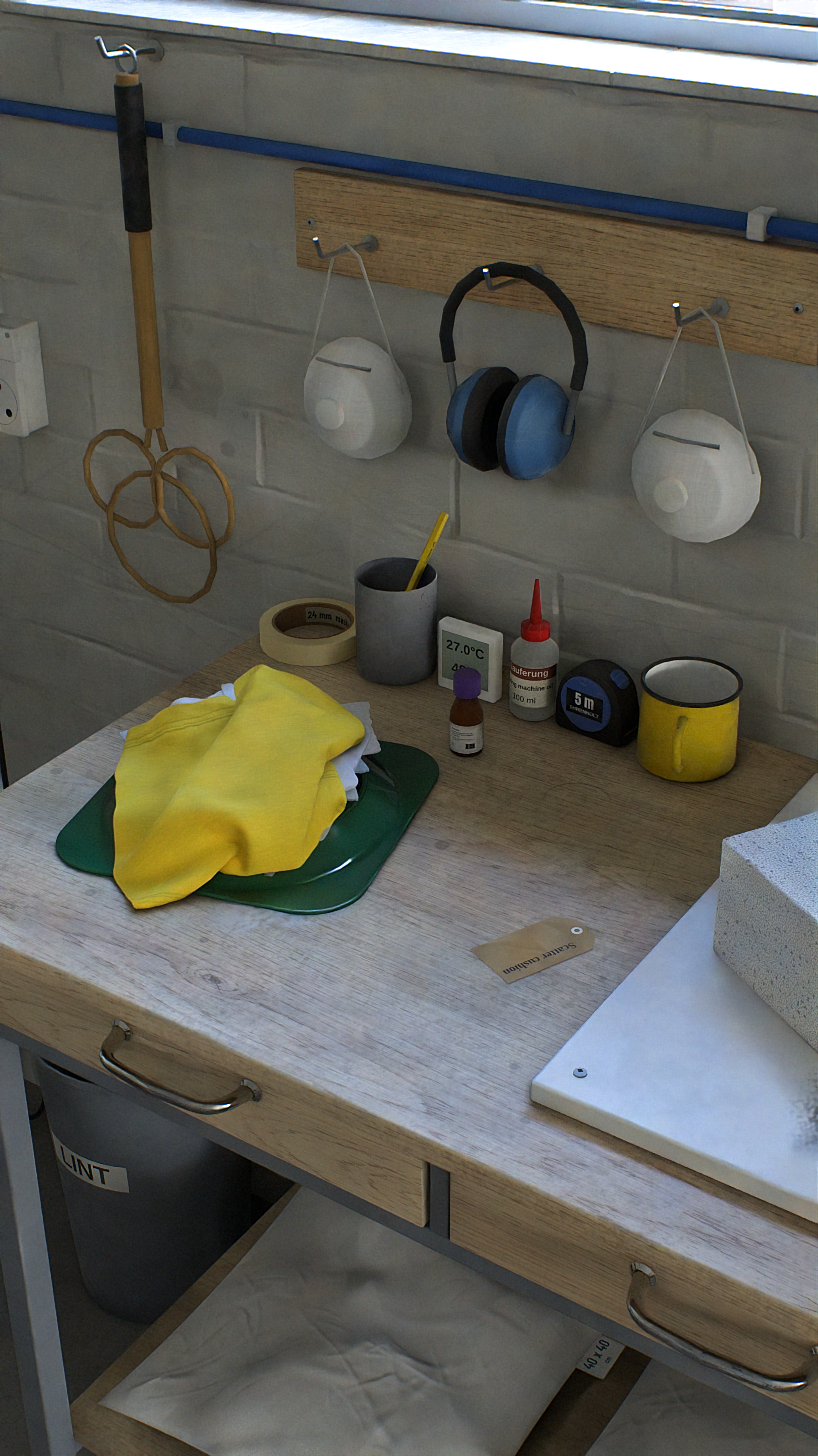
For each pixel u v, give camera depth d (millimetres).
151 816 1500
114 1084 1498
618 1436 1756
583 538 1701
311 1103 1277
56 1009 1493
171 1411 1798
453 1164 1219
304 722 1550
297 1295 1869
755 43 1531
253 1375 1781
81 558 2103
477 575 1790
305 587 1925
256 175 1738
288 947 1407
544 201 1578
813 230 1433
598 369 1617
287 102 1684
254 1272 1902
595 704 1652
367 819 1531
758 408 1546
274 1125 1392
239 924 1433
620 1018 1304
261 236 1765
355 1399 1741
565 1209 1175
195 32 1694
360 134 1654
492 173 1595
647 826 1551
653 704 1593
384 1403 1737
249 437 1881
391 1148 1325
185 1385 1821
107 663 2154
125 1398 1819
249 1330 1845
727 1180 1182
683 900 1458
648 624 1701
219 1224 2195
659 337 1570
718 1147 1190
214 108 1733
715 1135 1200
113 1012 1365
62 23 1793
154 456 1969
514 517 1736
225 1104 1370
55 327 1972
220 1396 1784
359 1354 1781
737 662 1663
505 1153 1212
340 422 1689
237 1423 1754
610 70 1484
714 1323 1211
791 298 1469
